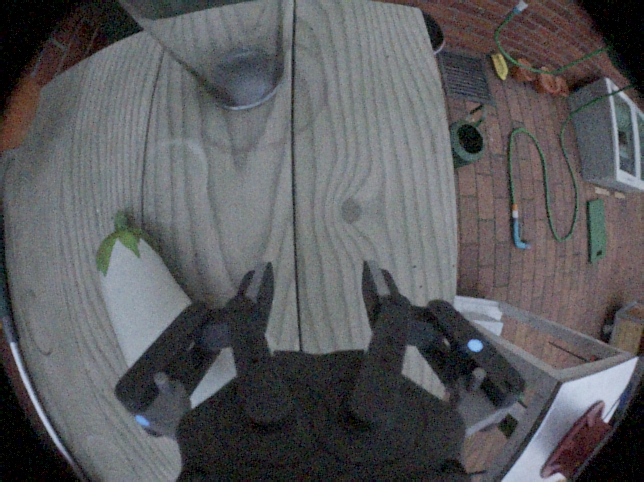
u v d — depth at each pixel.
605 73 0.690
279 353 0.087
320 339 0.188
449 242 0.190
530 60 0.958
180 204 0.178
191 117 0.175
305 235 0.184
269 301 0.141
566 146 1.102
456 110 1.053
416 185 0.187
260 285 0.126
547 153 1.093
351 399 0.060
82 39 0.279
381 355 0.078
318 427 0.060
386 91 0.182
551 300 1.138
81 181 0.170
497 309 0.950
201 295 0.182
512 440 0.278
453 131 0.885
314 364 0.082
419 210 0.188
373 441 0.055
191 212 0.179
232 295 0.183
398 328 0.089
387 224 0.187
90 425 0.180
